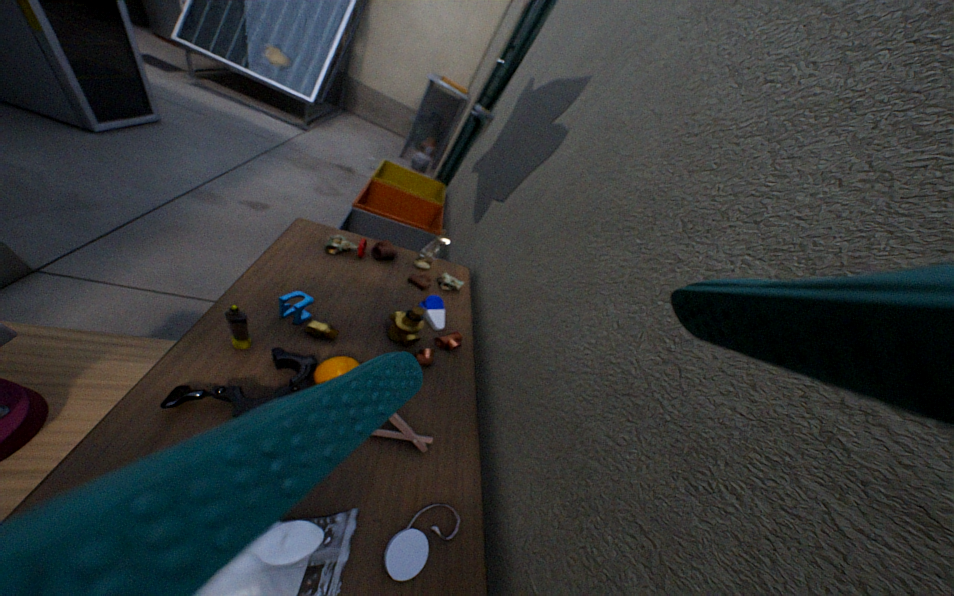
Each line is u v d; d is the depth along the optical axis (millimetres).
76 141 1399
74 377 401
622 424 285
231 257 1332
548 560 300
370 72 3291
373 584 290
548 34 1111
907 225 176
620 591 235
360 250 599
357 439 56
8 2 1079
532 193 684
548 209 585
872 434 160
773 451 190
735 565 186
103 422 285
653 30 495
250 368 379
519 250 631
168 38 2635
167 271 1150
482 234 900
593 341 356
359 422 58
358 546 305
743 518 190
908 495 144
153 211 1317
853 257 191
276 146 2232
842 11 251
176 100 2049
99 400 396
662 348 279
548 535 311
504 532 367
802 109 250
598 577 253
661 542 224
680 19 443
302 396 52
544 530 317
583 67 698
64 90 1329
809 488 172
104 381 412
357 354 465
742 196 267
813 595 157
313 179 2132
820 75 248
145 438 290
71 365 408
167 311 1046
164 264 1165
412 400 452
